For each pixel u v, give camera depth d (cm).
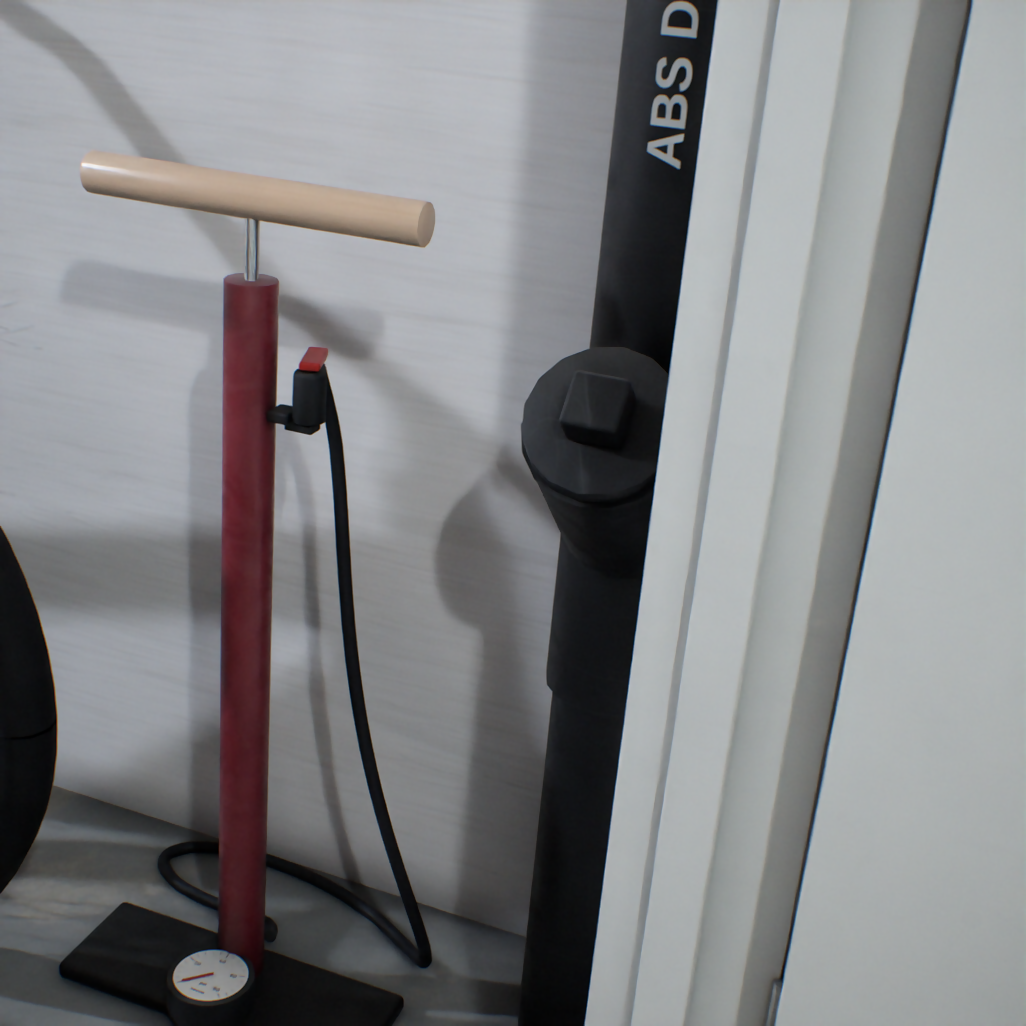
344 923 120.9
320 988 111.4
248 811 105.4
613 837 74.8
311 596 117.7
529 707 113.5
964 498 57.8
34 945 115.3
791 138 58.9
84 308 116.6
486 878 120.6
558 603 96.8
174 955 113.5
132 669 127.5
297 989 111.0
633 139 83.8
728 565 66.1
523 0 95.3
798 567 66.2
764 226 60.4
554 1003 106.5
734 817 71.8
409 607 114.5
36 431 122.7
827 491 64.5
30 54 110.6
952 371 56.3
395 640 116.1
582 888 102.1
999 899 63.0
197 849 127.8
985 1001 64.9
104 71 108.7
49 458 123.1
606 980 78.1
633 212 84.9
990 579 58.5
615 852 75.1
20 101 112.4
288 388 112.0
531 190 99.4
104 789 133.7
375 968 116.0
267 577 99.2
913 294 60.4
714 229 62.5
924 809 62.9
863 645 61.4
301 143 104.7
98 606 126.6
